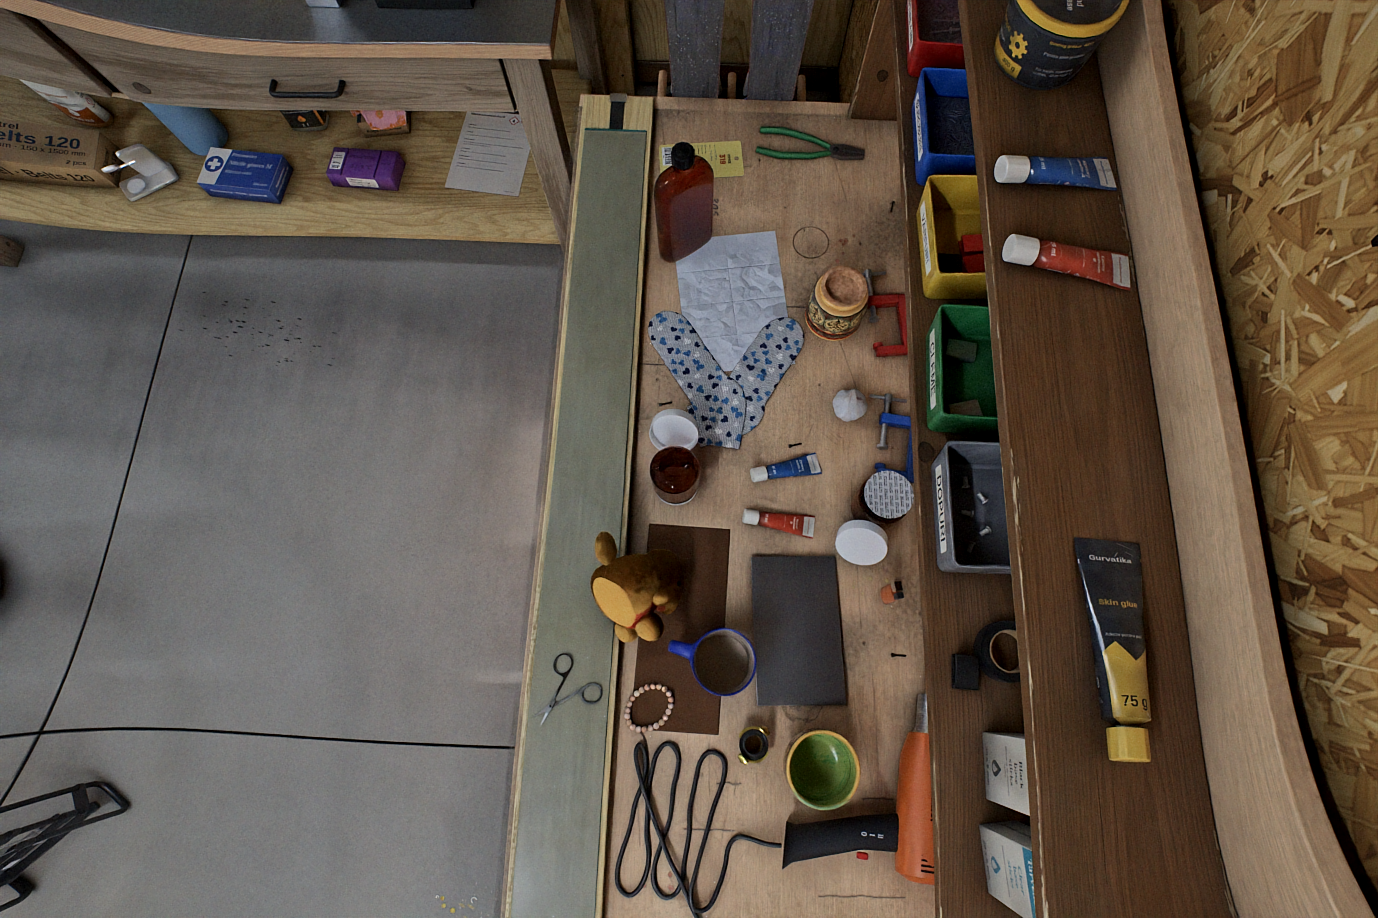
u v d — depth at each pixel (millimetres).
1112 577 506
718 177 1217
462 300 2149
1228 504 470
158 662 1842
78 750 1783
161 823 1736
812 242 1183
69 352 2087
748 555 1035
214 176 1959
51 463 1991
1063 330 569
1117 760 465
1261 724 434
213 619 1875
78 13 1299
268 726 1802
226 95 1458
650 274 1164
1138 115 584
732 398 1097
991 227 595
